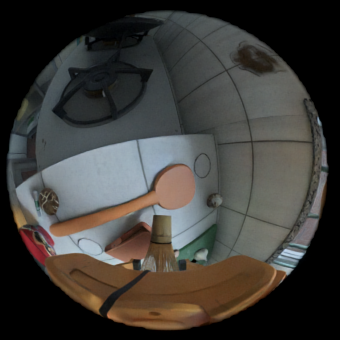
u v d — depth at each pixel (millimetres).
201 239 234
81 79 79
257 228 142
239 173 193
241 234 191
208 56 109
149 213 158
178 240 201
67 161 87
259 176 143
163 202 157
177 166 160
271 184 115
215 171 235
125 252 117
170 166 159
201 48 98
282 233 61
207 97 201
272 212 107
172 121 209
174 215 185
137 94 159
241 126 155
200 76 179
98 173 115
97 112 128
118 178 130
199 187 210
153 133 191
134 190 143
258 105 96
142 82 155
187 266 77
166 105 197
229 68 96
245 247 166
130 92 152
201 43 79
